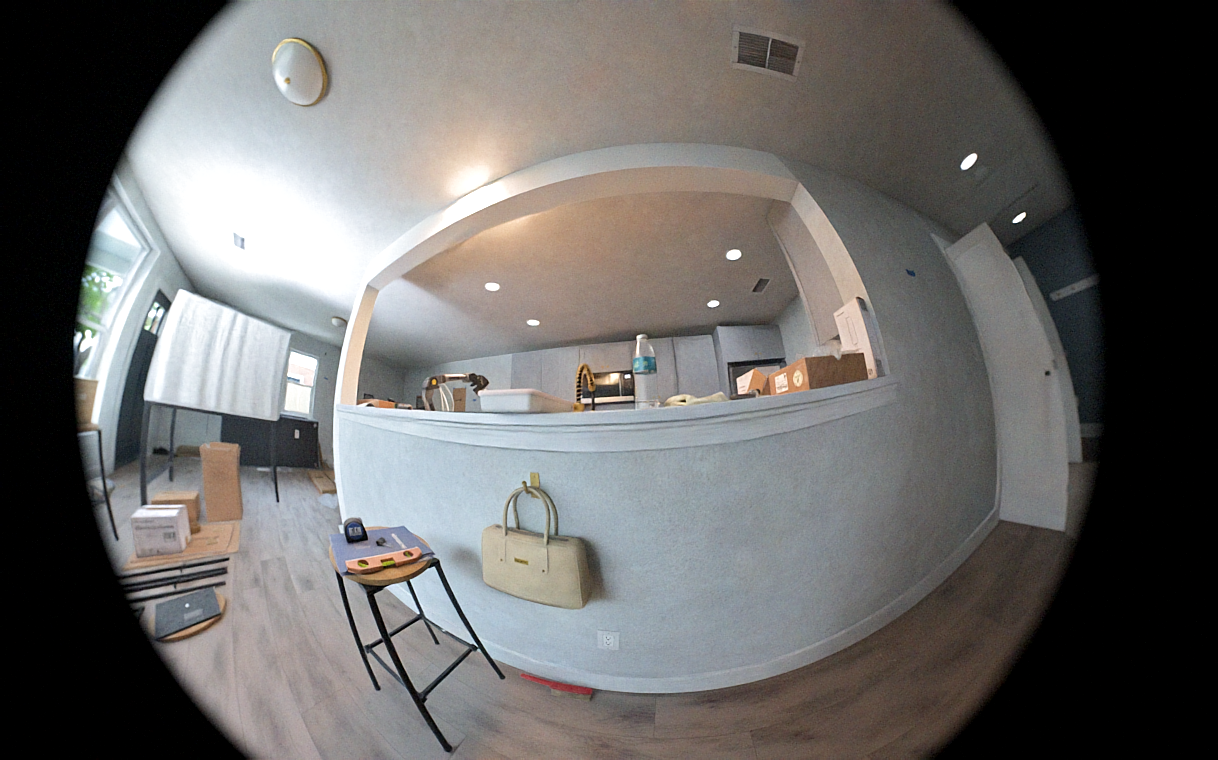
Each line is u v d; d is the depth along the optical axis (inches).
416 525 24.76
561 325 124.51
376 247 46.75
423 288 76.50
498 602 19.42
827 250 22.65
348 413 35.00
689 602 15.19
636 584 17.33
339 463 35.05
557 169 33.92
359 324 46.75
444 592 21.13
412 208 39.04
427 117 17.53
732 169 25.61
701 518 17.83
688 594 15.58
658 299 98.80
